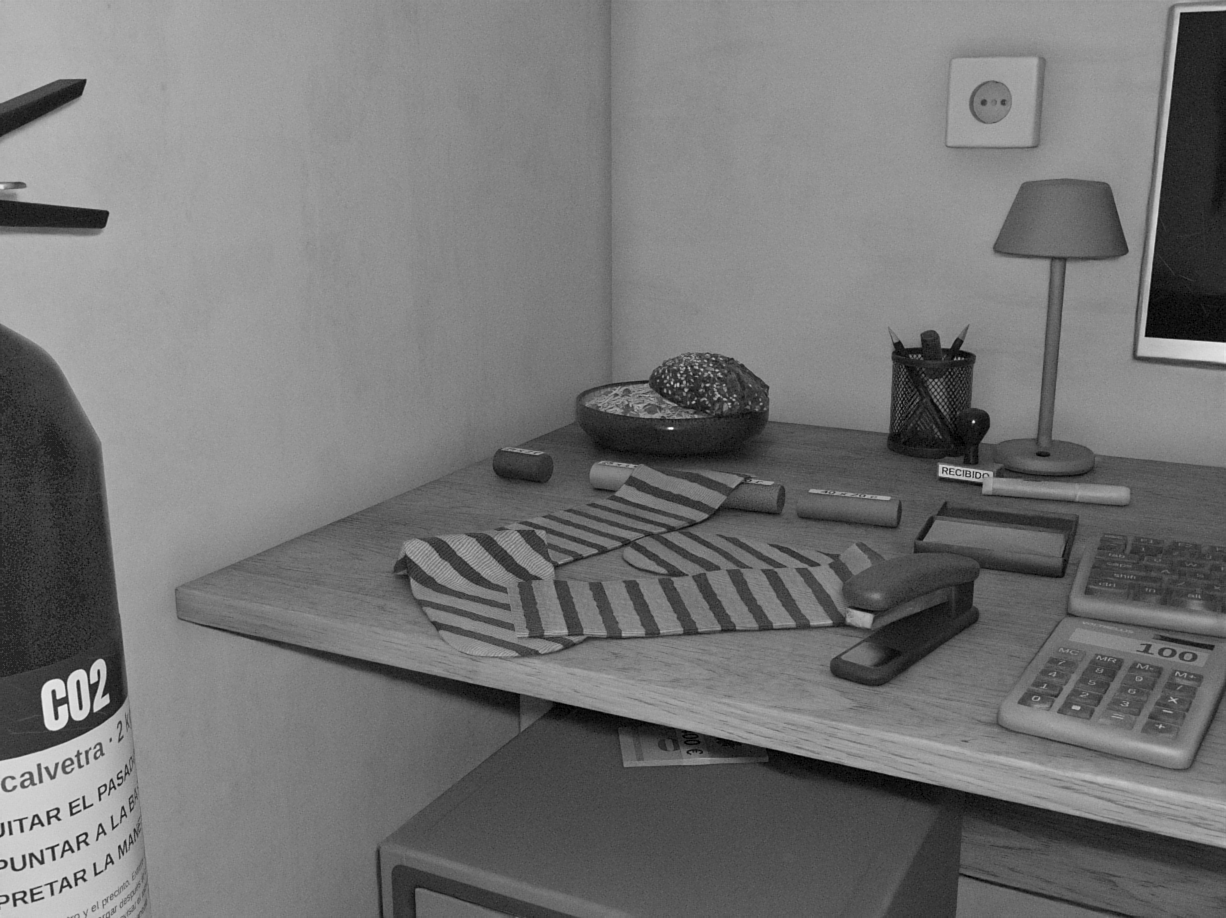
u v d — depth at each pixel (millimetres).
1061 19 1240
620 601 898
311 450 1071
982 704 747
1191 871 1200
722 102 1410
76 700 683
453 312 1233
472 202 1241
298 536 1068
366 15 1072
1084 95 1246
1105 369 1294
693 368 1274
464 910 997
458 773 1335
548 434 1397
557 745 1177
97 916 713
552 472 1216
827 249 1394
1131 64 1222
